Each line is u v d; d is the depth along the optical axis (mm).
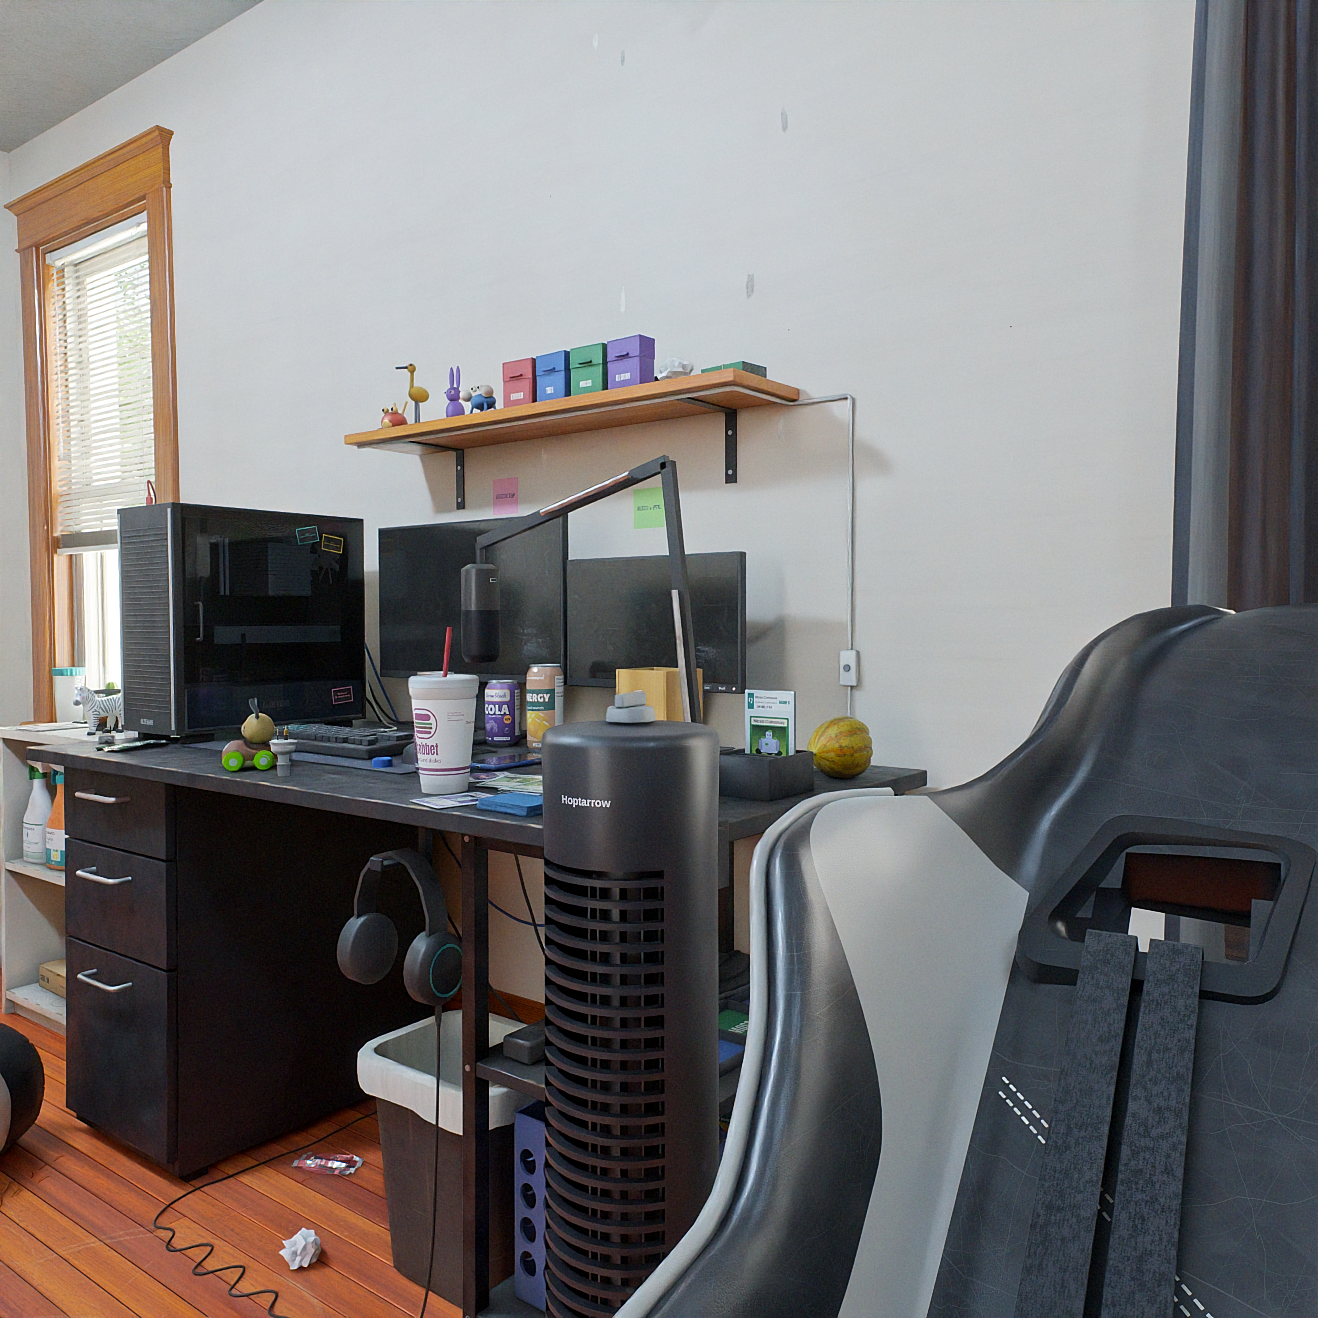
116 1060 2005
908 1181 483
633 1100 811
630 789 802
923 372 1719
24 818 2757
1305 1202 437
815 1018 485
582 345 2160
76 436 3541
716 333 1961
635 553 2090
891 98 1743
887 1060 507
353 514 2628
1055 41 1586
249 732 1730
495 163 2295
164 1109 1903
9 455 3704
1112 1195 461
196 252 3019
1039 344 1608
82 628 3633
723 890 1843
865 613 1792
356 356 2603
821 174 1823
